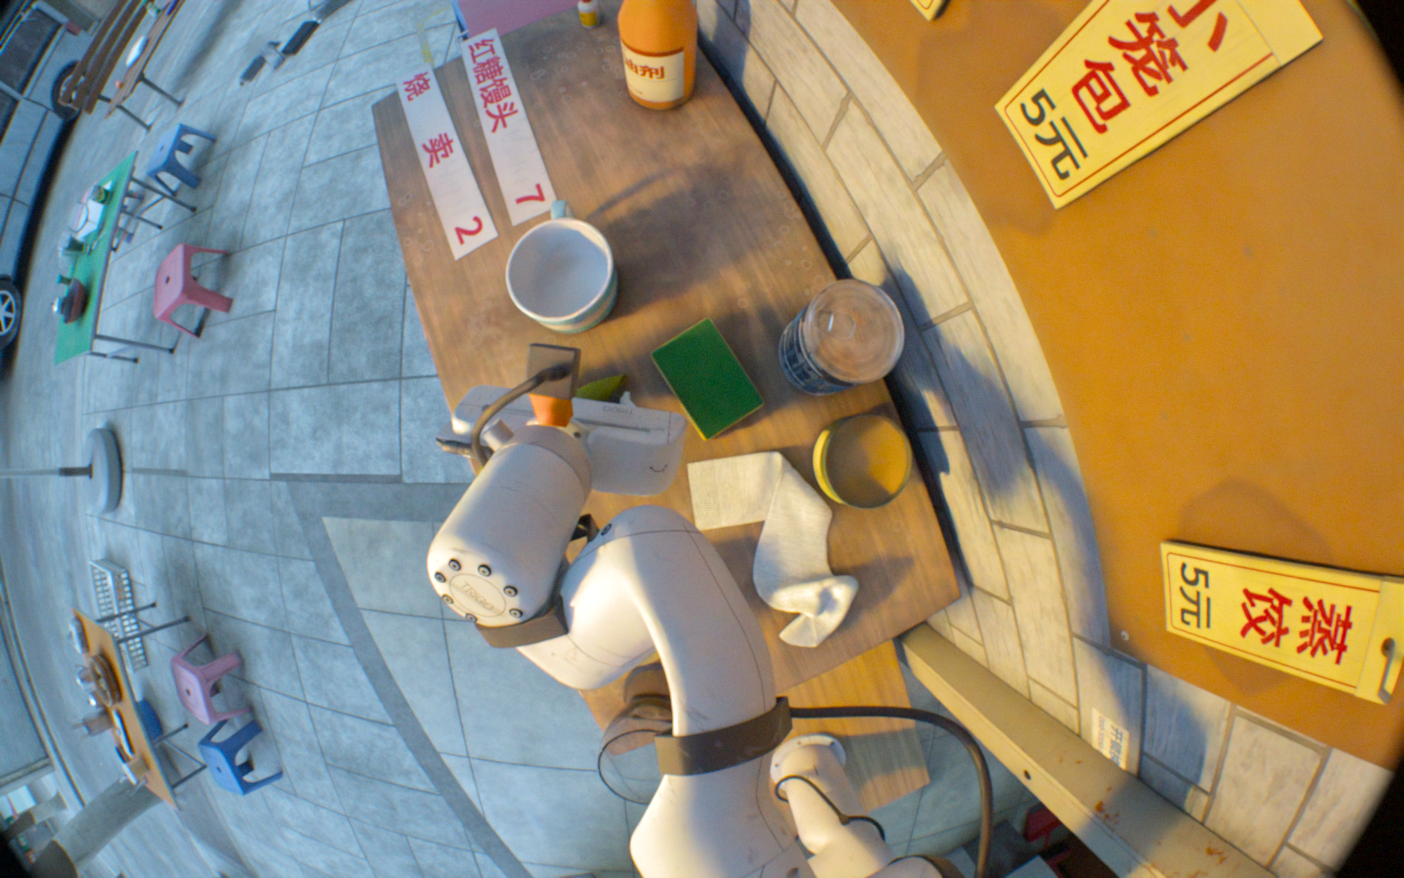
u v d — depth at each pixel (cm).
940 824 124.6
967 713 48.7
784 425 49.7
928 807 125.0
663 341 50.0
